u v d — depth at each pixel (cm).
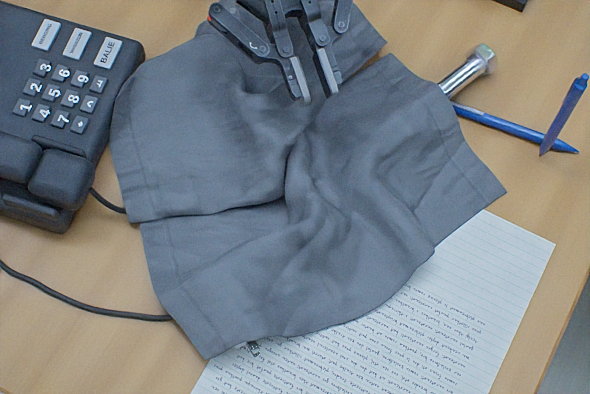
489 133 85.5
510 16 90.5
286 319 76.9
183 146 83.4
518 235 81.6
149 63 86.0
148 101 85.6
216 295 75.2
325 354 77.3
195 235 80.7
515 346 77.8
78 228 81.5
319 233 77.5
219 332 74.5
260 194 80.2
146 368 76.8
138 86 85.5
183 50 86.5
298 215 79.3
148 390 76.1
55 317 78.4
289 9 76.1
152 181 82.5
